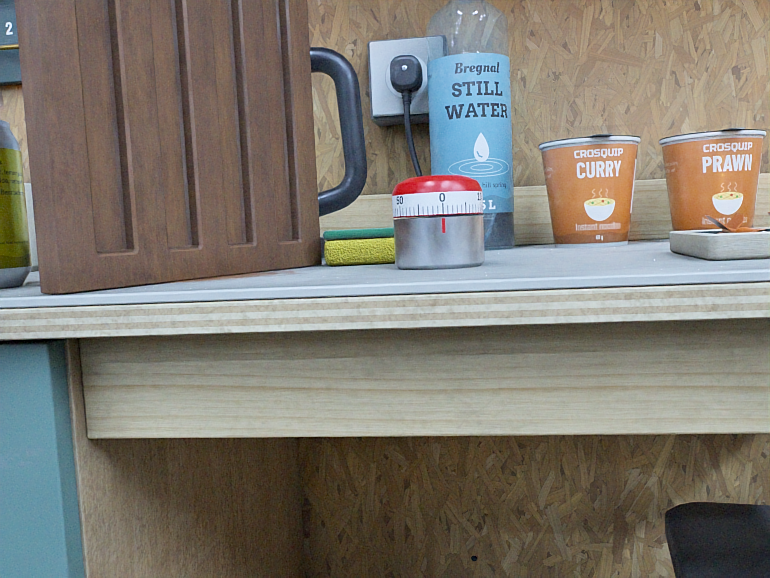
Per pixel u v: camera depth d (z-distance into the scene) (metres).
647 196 0.842
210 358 0.436
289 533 0.891
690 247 0.473
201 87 0.491
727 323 0.394
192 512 0.608
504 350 0.412
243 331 0.388
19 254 0.499
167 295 0.392
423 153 0.892
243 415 0.437
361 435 0.428
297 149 0.577
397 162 0.898
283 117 0.576
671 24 0.840
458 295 0.371
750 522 0.724
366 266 0.558
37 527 0.432
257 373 0.433
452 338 0.415
